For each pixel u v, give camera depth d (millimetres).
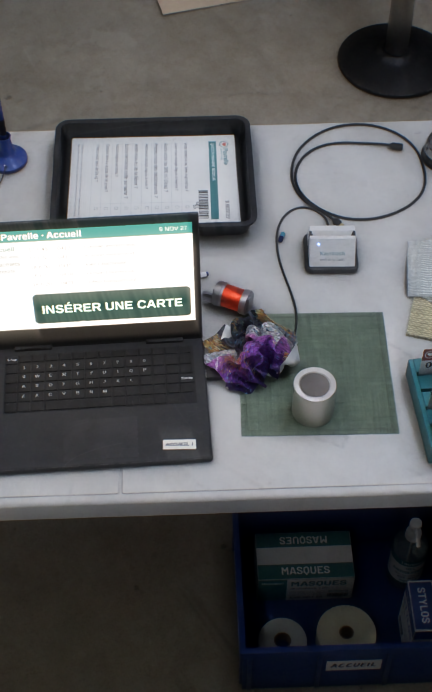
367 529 2418
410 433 1735
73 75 3382
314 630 2337
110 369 1791
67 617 2360
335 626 2298
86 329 1806
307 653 2140
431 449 1676
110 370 1789
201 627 2347
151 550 2452
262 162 2086
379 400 1770
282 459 1708
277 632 2306
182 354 1810
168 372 1787
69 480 1687
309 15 3550
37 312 1782
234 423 1746
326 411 1718
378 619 2351
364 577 2407
